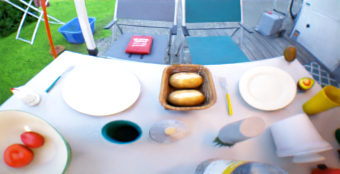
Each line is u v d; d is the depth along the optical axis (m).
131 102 0.277
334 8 0.421
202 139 0.108
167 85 0.331
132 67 0.467
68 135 0.129
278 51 1.011
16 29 1.951
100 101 0.288
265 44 1.245
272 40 1.280
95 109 0.245
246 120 0.082
